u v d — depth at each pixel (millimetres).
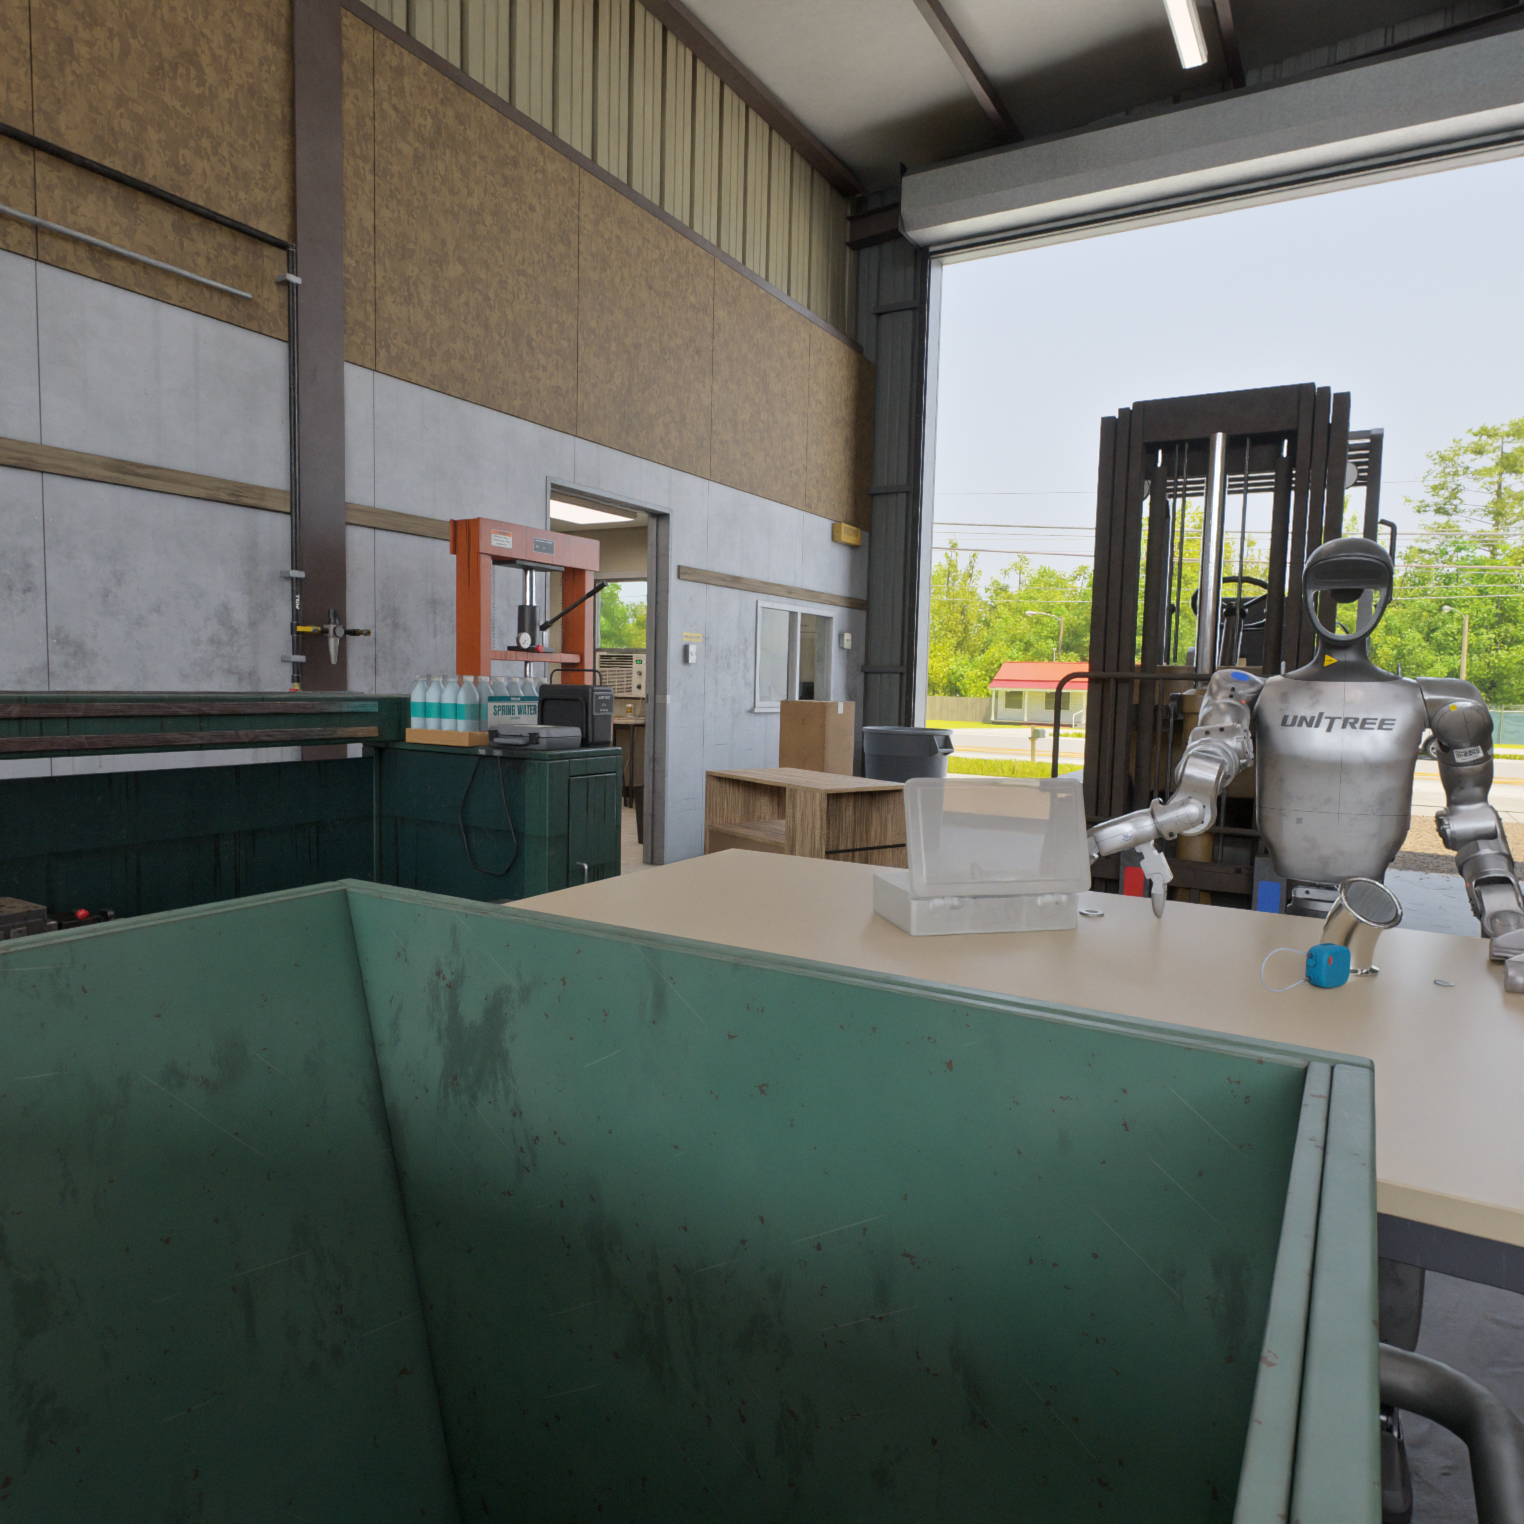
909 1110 687
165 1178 782
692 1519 799
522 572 4456
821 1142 722
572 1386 854
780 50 6312
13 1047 716
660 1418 809
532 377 4901
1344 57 6455
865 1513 721
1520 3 5868
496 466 4754
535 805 2965
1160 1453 617
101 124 3219
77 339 3209
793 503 7146
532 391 4906
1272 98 6089
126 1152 763
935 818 1184
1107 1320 628
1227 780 1263
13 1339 684
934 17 5766
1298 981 1012
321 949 930
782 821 4284
